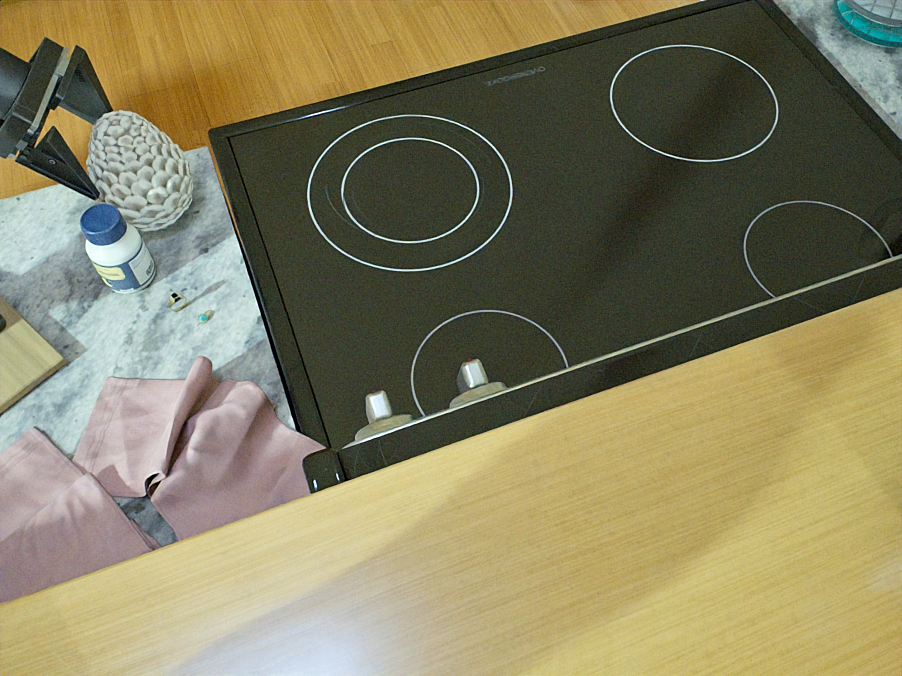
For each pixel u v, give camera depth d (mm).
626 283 864
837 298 529
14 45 2461
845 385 458
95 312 854
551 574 403
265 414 771
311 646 386
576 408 451
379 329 835
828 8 1111
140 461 764
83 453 768
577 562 406
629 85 1024
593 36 1068
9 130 757
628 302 851
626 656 383
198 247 899
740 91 1017
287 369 806
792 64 1042
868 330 477
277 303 848
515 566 405
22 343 821
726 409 451
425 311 846
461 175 946
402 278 869
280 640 388
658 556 408
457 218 912
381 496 425
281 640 388
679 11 1093
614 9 2540
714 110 999
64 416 791
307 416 779
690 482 428
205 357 779
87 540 709
